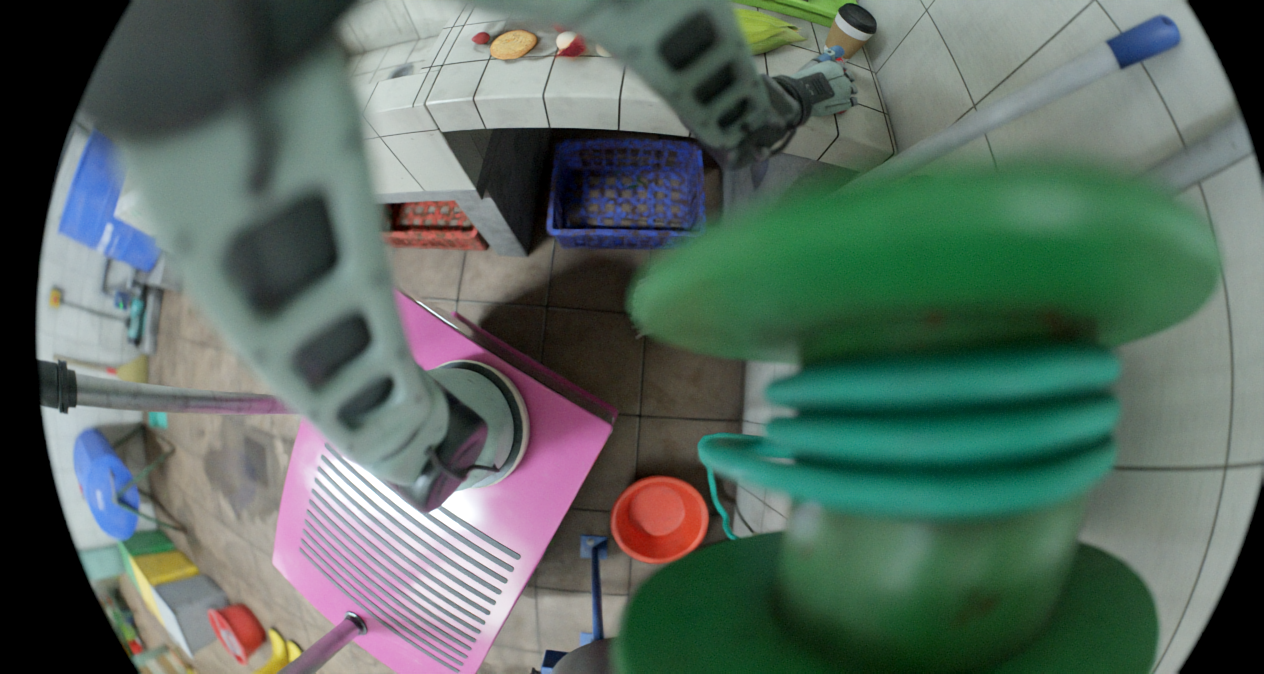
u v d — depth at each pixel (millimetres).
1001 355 97
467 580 536
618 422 1211
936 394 109
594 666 545
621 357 1240
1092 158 168
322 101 62
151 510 689
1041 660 60
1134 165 118
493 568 546
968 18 278
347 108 71
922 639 96
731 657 136
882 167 389
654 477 1082
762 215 89
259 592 877
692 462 1213
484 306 1220
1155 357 115
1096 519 146
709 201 1342
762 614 177
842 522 142
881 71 515
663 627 165
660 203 1320
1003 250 65
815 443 146
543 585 1104
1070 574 111
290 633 867
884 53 494
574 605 1103
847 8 420
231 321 75
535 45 471
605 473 1184
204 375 1007
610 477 1184
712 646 147
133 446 662
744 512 1111
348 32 630
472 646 512
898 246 75
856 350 152
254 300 98
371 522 529
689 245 111
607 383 1224
